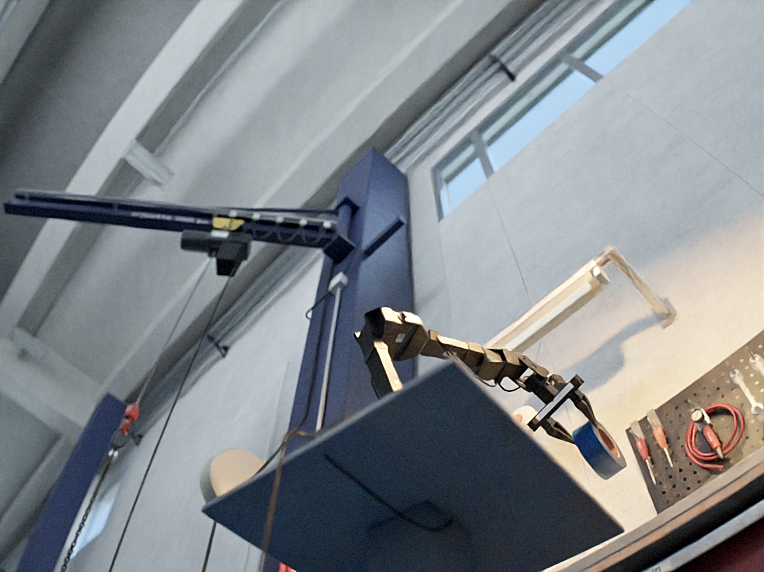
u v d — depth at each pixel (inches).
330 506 30.30
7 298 320.81
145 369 348.18
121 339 358.29
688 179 101.48
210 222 159.14
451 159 218.07
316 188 289.59
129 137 273.09
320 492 29.70
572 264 113.74
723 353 73.43
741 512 31.57
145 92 261.80
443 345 46.15
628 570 34.33
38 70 267.59
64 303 343.95
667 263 92.92
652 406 77.61
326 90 281.68
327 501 30.08
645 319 89.20
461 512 30.65
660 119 120.96
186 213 160.14
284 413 176.68
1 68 254.96
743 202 86.87
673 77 127.33
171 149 295.24
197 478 200.12
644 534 33.58
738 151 94.78
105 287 338.21
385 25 265.65
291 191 290.19
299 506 30.32
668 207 101.33
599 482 76.31
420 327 45.22
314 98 283.65
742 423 63.02
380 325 43.90
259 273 334.48
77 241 321.75
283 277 264.10
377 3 260.15
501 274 132.20
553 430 48.59
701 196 95.93
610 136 133.30
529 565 33.60
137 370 348.65
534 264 124.33
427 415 26.89
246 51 270.47
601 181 124.29
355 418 27.19
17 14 227.10
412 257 178.25
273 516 30.81
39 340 359.03
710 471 63.63
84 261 328.72
